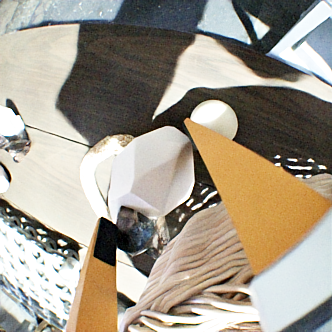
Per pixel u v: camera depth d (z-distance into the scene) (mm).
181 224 274
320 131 205
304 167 221
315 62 522
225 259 102
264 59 199
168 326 85
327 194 133
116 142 243
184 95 230
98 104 253
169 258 182
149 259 301
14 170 320
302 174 223
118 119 253
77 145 275
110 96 247
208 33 844
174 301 94
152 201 103
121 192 109
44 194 314
